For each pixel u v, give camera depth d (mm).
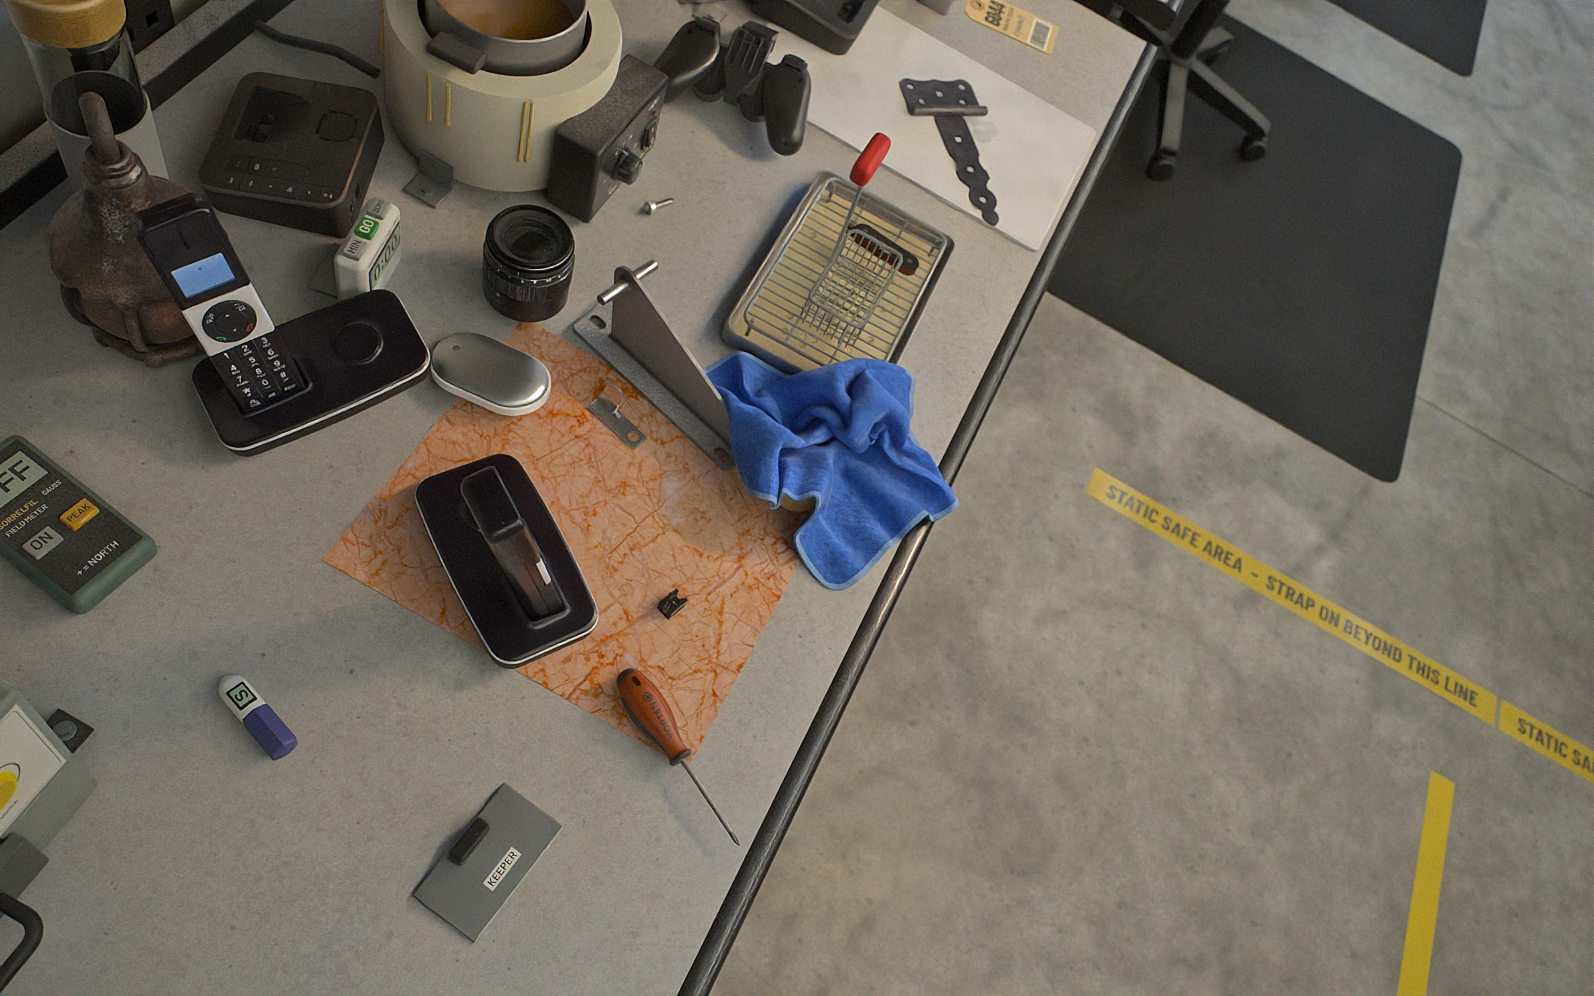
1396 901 1861
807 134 1190
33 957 693
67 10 735
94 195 763
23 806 661
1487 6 3270
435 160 1010
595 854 806
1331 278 2532
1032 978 1646
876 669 1805
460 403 940
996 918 1672
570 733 841
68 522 788
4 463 799
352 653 826
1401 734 2017
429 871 773
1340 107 2842
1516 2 3325
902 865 1672
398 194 1020
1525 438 2463
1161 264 2407
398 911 757
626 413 977
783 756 876
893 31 1296
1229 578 2075
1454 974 1828
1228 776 1885
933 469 1022
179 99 1005
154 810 746
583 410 967
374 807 782
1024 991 1634
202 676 792
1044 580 1967
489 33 991
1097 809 1795
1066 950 1678
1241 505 2163
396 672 828
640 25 1199
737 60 1131
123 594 803
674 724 843
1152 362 2273
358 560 857
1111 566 2018
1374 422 2358
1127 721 1882
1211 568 2075
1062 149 1280
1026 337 2215
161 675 785
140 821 741
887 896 1645
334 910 747
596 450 953
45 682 764
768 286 1078
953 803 1737
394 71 976
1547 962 1883
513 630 834
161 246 734
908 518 983
